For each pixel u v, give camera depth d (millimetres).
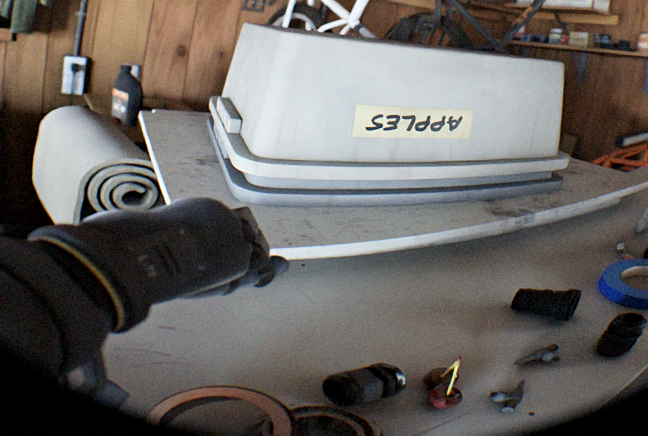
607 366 236
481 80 660
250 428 155
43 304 114
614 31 2583
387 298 394
